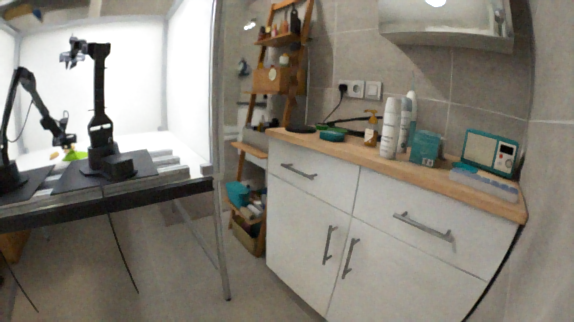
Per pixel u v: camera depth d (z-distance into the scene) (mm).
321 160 743
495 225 322
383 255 584
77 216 487
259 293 1097
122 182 602
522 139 448
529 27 304
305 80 1269
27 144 917
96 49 524
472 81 574
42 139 1003
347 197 674
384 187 565
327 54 1104
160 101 1558
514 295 169
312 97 1249
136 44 1306
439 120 715
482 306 301
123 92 1354
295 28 1049
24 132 882
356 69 983
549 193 172
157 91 1521
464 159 575
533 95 347
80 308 713
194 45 921
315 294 865
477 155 532
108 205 549
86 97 1178
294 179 873
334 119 1149
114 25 1147
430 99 730
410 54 754
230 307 986
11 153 743
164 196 666
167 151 936
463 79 602
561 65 130
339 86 1036
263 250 1435
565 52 104
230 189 1449
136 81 1395
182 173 737
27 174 495
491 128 546
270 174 1003
